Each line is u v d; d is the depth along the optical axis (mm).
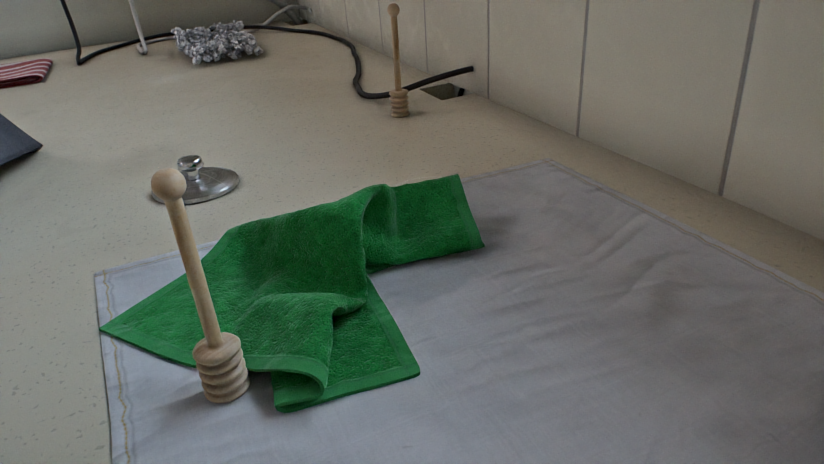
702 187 431
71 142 629
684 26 410
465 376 276
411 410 260
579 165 484
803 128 352
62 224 455
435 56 754
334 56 917
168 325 326
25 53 1103
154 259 395
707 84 405
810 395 251
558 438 241
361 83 765
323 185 486
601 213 407
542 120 582
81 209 477
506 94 628
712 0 385
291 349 274
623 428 243
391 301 333
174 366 299
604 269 347
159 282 370
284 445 248
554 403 258
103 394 286
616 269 346
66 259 406
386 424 254
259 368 276
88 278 382
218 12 1208
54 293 369
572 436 242
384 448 243
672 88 432
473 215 418
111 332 324
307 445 247
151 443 255
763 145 379
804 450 228
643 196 427
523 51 583
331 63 876
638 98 464
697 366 272
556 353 285
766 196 386
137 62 971
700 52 404
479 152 526
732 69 385
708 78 403
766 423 241
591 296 324
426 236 372
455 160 513
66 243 427
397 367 282
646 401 255
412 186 396
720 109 401
